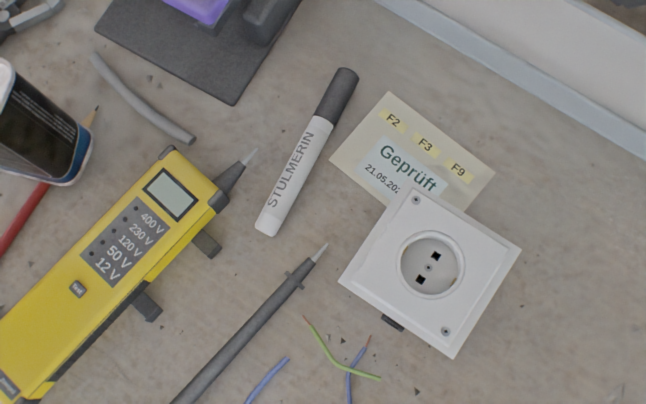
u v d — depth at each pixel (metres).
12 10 0.580
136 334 0.526
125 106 0.569
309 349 0.519
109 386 0.518
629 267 0.524
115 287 0.505
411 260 0.499
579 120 0.548
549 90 0.536
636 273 0.523
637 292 0.519
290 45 0.577
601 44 0.534
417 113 0.557
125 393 0.517
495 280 0.483
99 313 0.501
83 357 0.524
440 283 0.495
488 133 0.552
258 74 0.572
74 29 0.588
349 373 0.511
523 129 0.552
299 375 0.515
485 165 0.545
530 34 0.538
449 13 0.545
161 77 0.574
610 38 0.535
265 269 0.534
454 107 0.559
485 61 0.557
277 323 0.524
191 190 0.520
